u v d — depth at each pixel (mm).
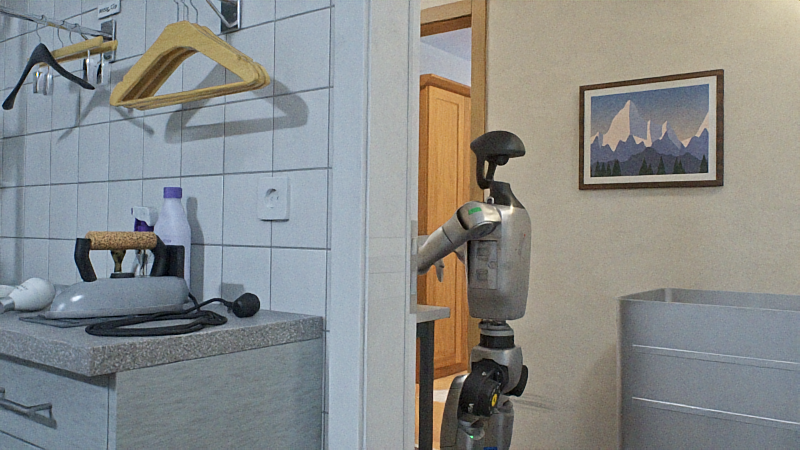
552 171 2875
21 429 1094
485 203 1665
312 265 1286
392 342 1262
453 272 4959
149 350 971
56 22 1610
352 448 1200
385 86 1243
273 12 1365
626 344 2087
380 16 1230
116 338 974
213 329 1074
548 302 2874
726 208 2466
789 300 2311
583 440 2771
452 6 3176
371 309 1213
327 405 1257
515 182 2978
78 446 988
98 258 1741
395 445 1270
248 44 1408
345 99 1225
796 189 2334
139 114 1642
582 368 2779
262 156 1376
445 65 5959
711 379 1941
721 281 2471
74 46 1586
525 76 2959
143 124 1634
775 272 2367
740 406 1895
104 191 1730
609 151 2710
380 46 1231
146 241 1243
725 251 2465
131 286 1196
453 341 4970
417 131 1323
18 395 1103
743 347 1891
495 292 1673
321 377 1255
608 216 2727
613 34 2728
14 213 2028
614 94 2701
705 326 1951
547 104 2894
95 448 960
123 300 1179
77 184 1814
